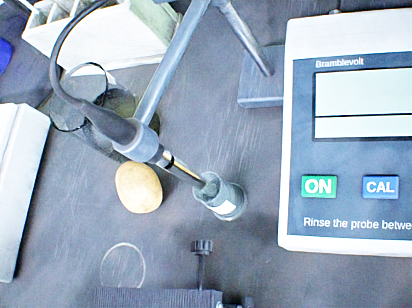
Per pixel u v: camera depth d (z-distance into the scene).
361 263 0.327
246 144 0.411
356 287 0.322
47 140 0.543
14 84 0.625
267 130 0.406
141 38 0.464
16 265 0.495
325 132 0.329
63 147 0.524
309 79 0.341
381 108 0.311
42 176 0.524
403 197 0.295
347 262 0.333
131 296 0.308
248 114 0.421
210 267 0.384
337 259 0.337
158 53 0.490
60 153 0.523
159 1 0.312
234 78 0.443
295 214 0.331
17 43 0.665
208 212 0.404
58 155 0.523
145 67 0.507
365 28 0.328
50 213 0.496
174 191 0.429
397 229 0.293
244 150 0.410
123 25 0.444
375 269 0.321
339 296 0.326
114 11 0.425
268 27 0.447
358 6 0.407
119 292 0.314
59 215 0.489
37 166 0.520
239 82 0.417
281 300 0.346
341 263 0.334
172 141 0.451
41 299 0.459
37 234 0.495
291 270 0.351
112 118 0.245
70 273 0.453
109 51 0.500
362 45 0.325
